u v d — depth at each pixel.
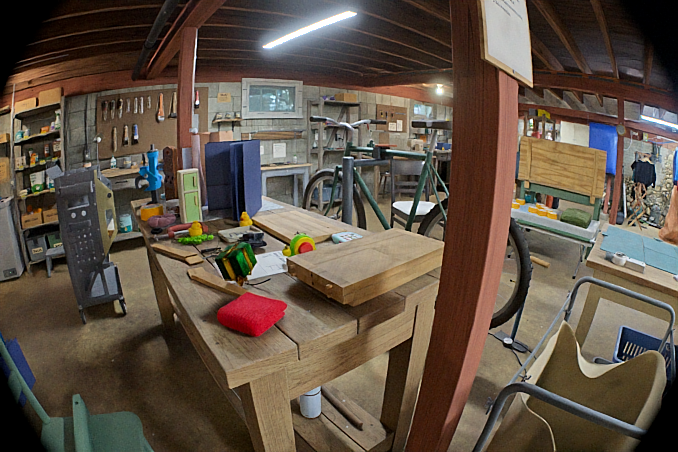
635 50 1.560
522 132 7.693
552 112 5.479
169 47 2.104
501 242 0.539
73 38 1.615
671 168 4.405
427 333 0.960
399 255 0.820
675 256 0.878
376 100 5.618
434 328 0.618
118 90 2.998
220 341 0.547
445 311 0.591
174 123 3.586
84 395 1.157
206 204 1.544
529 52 0.479
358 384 1.551
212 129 3.961
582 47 2.117
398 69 4.558
